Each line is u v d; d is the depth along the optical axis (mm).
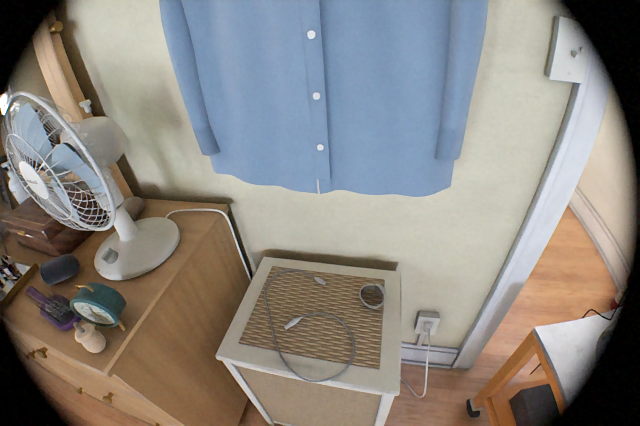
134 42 599
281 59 426
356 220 773
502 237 695
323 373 591
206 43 457
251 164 569
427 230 738
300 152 521
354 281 779
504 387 848
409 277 863
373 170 510
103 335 482
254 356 635
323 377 584
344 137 493
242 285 945
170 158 791
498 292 783
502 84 491
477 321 895
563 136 493
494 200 639
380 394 586
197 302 704
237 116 518
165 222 707
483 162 592
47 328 495
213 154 575
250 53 434
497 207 648
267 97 479
